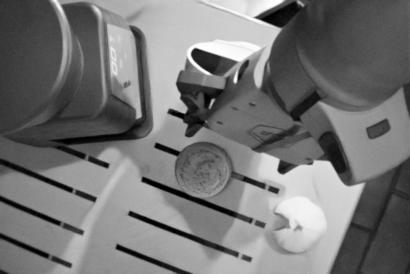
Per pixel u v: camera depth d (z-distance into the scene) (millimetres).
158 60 867
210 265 857
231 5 1062
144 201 864
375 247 1682
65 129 696
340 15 445
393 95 533
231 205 857
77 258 867
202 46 798
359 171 519
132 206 865
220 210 1708
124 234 864
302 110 520
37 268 870
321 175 851
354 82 480
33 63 552
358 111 514
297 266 850
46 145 834
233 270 855
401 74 450
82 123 667
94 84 655
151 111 851
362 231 1686
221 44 818
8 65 553
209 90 627
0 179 876
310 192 852
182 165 815
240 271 855
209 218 858
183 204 861
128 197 865
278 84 534
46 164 872
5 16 554
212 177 804
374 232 1686
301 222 808
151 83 867
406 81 463
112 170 867
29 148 874
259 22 861
